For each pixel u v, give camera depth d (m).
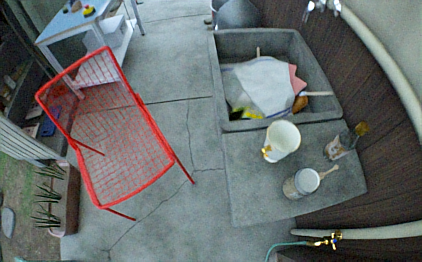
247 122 0.585
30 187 1.501
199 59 1.795
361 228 0.447
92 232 1.051
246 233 1.066
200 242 1.048
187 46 1.901
